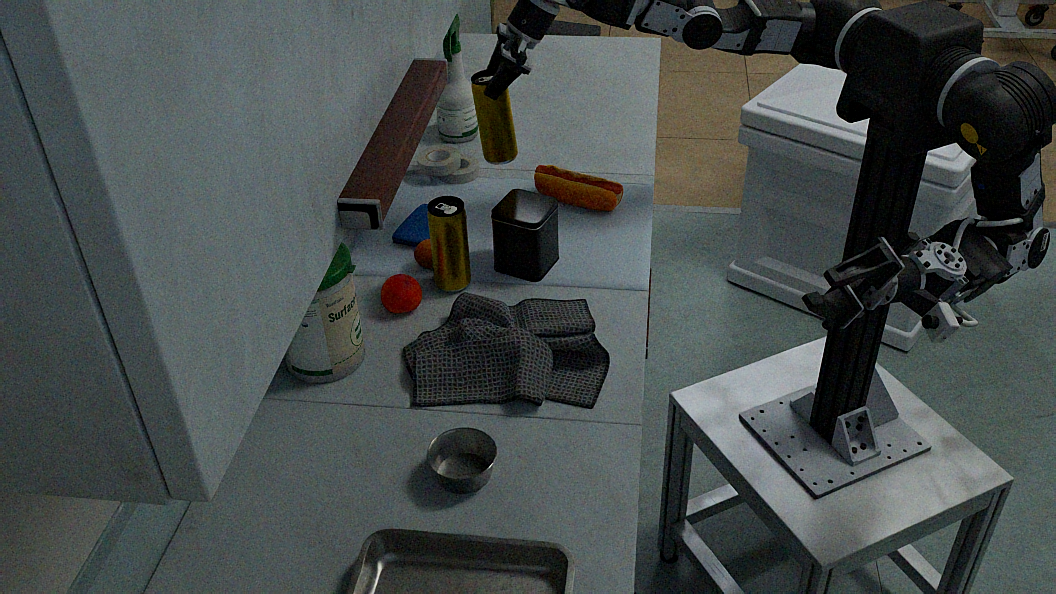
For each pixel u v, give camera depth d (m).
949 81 1.223
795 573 2.068
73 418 0.384
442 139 1.773
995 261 1.235
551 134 1.776
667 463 1.935
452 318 1.328
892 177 1.383
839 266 1.107
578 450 1.141
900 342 2.613
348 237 1.521
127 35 0.324
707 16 1.353
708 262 2.992
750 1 1.342
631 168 1.668
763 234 2.758
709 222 3.172
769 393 1.829
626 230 1.511
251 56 0.423
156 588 1.002
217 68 0.391
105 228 0.326
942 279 1.183
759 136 2.567
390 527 1.057
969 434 2.378
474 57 2.066
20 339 0.361
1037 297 2.804
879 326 1.571
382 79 0.628
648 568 2.089
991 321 2.723
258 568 1.019
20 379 0.375
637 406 1.197
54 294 0.345
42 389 0.376
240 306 0.426
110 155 0.317
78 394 0.375
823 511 1.599
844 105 1.384
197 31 0.373
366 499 1.090
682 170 3.447
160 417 0.379
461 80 1.709
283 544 1.043
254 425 1.190
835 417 1.668
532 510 1.071
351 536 1.049
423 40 0.732
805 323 2.740
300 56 0.482
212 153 0.391
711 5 1.375
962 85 1.209
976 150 1.213
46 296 0.347
